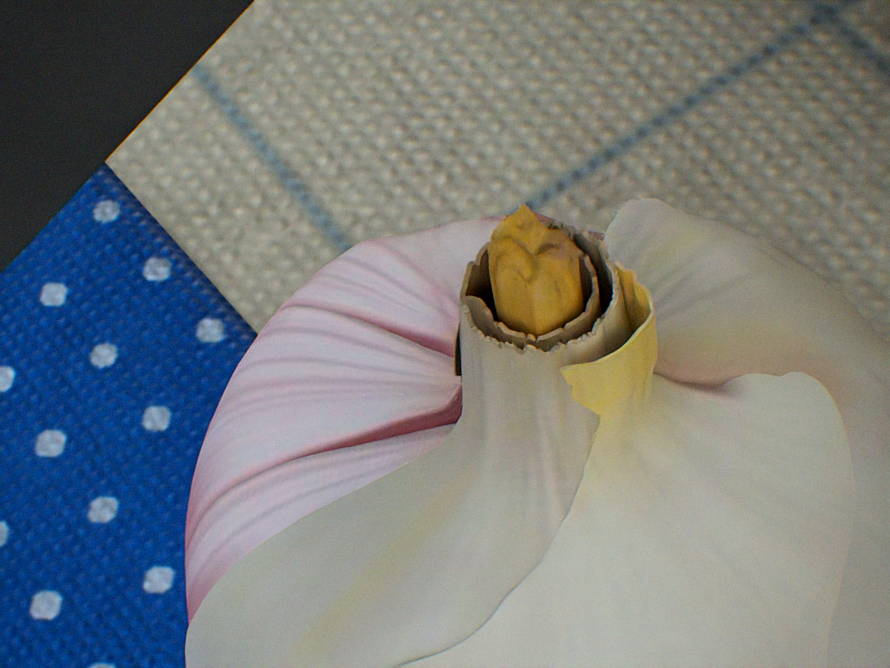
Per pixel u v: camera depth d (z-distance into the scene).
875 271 0.213
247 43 0.237
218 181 0.229
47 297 0.225
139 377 0.219
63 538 0.212
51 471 0.215
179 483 0.213
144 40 0.063
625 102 0.226
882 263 0.213
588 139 0.225
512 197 0.223
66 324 0.223
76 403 0.219
